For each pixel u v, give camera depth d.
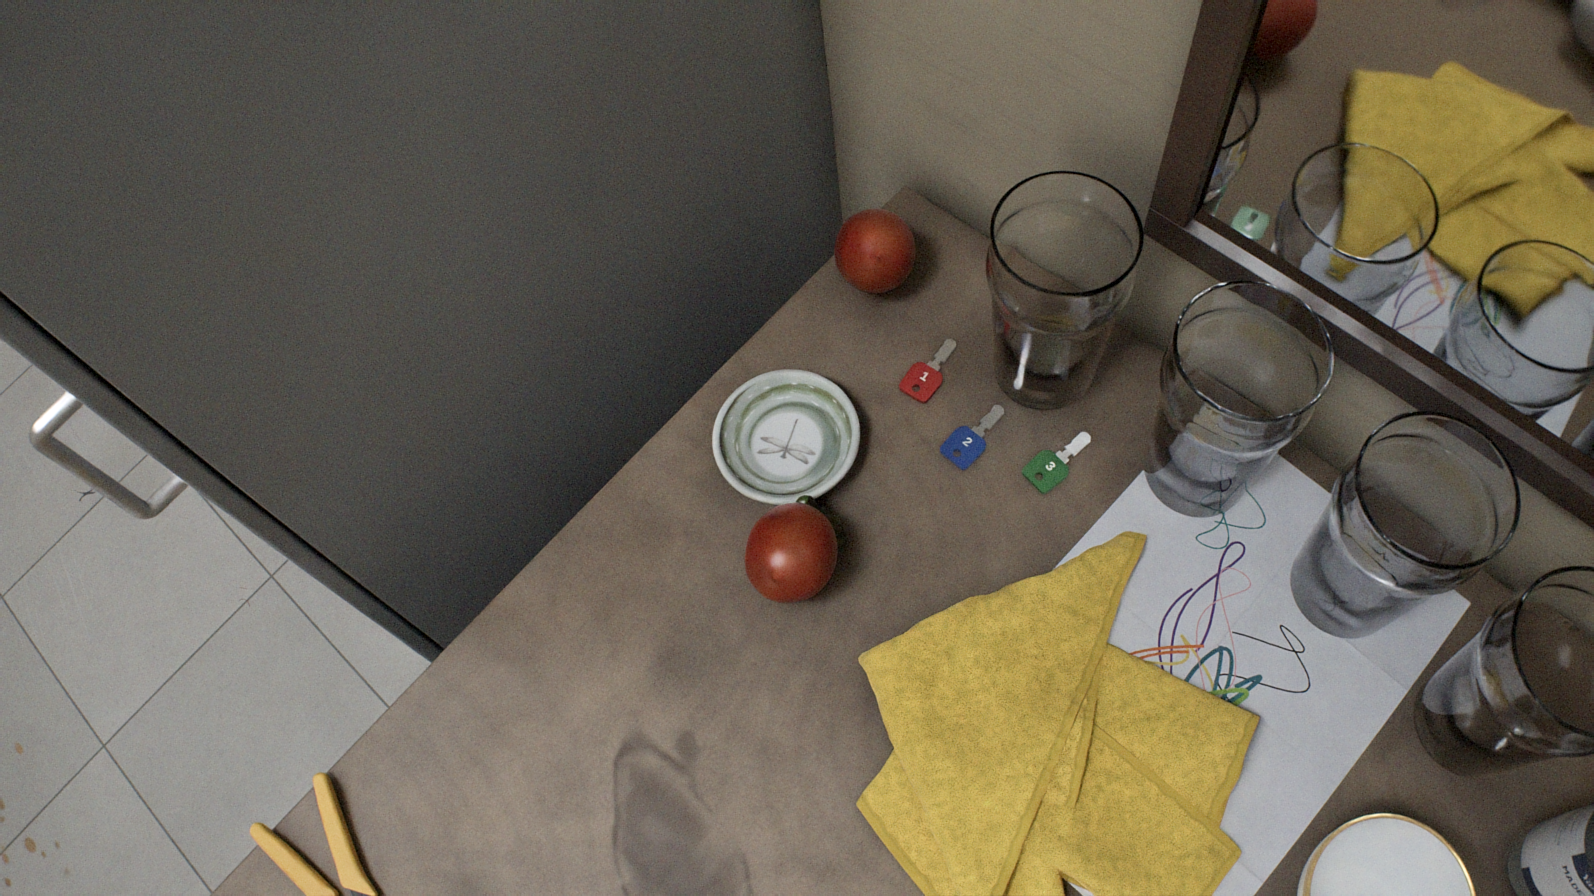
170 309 0.501
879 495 0.737
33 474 1.675
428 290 0.634
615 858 0.651
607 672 0.701
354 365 0.621
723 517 0.740
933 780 0.633
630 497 0.751
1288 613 0.681
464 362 0.696
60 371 0.474
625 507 0.748
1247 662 0.671
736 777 0.667
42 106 0.399
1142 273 0.737
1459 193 0.499
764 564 0.655
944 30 0.694
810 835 0.649
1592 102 0.417
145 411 0.523
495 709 0.696
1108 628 0.680
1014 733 0.643
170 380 0.524
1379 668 0.661
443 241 0.620
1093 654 0.671
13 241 0.420
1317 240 0.589
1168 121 0.616
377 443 0.675
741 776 0.667
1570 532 0.615
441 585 0.823
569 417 0.828
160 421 0.533
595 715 0.690
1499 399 0.573
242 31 0.449
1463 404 0.585
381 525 0.725
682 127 0.729
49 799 1.446
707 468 0.756
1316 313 0.617
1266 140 0.563
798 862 0.643
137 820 1.426
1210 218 0.638
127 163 0.442
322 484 0.656
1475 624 0.667
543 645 0.712
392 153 0.554
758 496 0.719
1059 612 0.680
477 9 0.542
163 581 1.576
